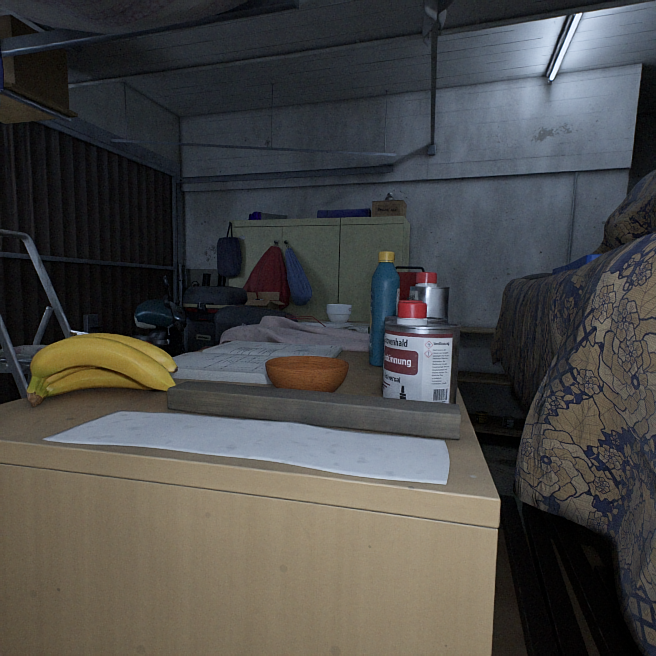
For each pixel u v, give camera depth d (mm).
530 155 3475
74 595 439
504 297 2220
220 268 3821
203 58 2618
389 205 3560
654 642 458
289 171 4018
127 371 557
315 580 381
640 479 509
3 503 449
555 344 867
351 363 929
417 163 3739
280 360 657
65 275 3228
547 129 3424
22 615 456
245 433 471
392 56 3153
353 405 492
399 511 359
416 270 3853
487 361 3739
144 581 420
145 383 564
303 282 3533
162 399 606
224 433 470
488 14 2149
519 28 2801
